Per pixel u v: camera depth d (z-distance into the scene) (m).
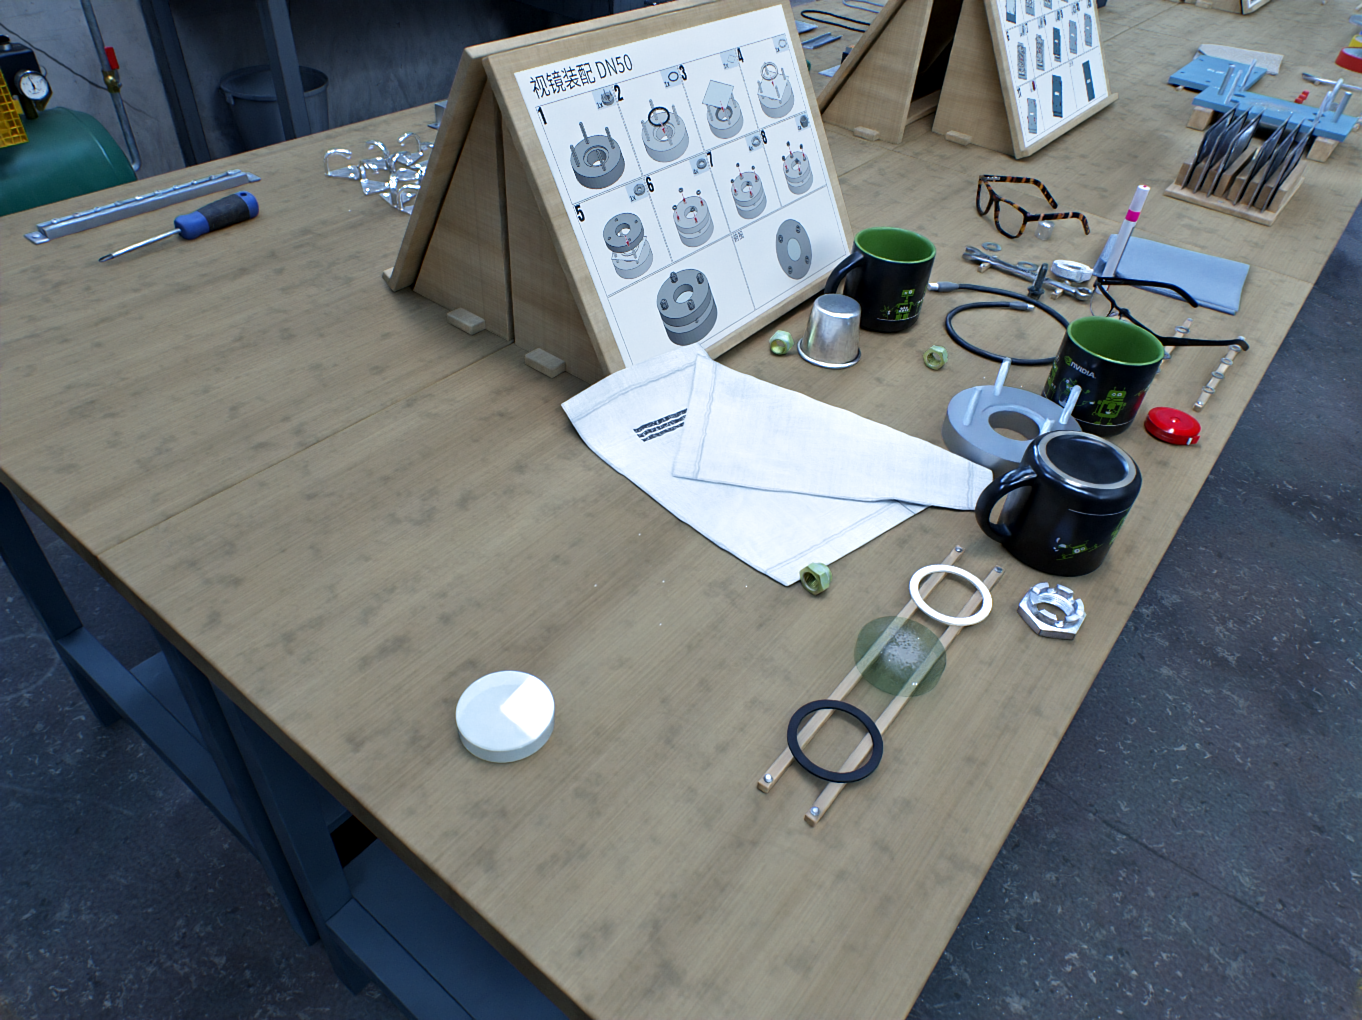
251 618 0.668
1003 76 1.462
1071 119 1.642
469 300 0.988
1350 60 2.135
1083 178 1.475
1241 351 1.077
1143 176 1.502
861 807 0.586
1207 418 0.961
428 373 0.923
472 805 0.568
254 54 2.786
